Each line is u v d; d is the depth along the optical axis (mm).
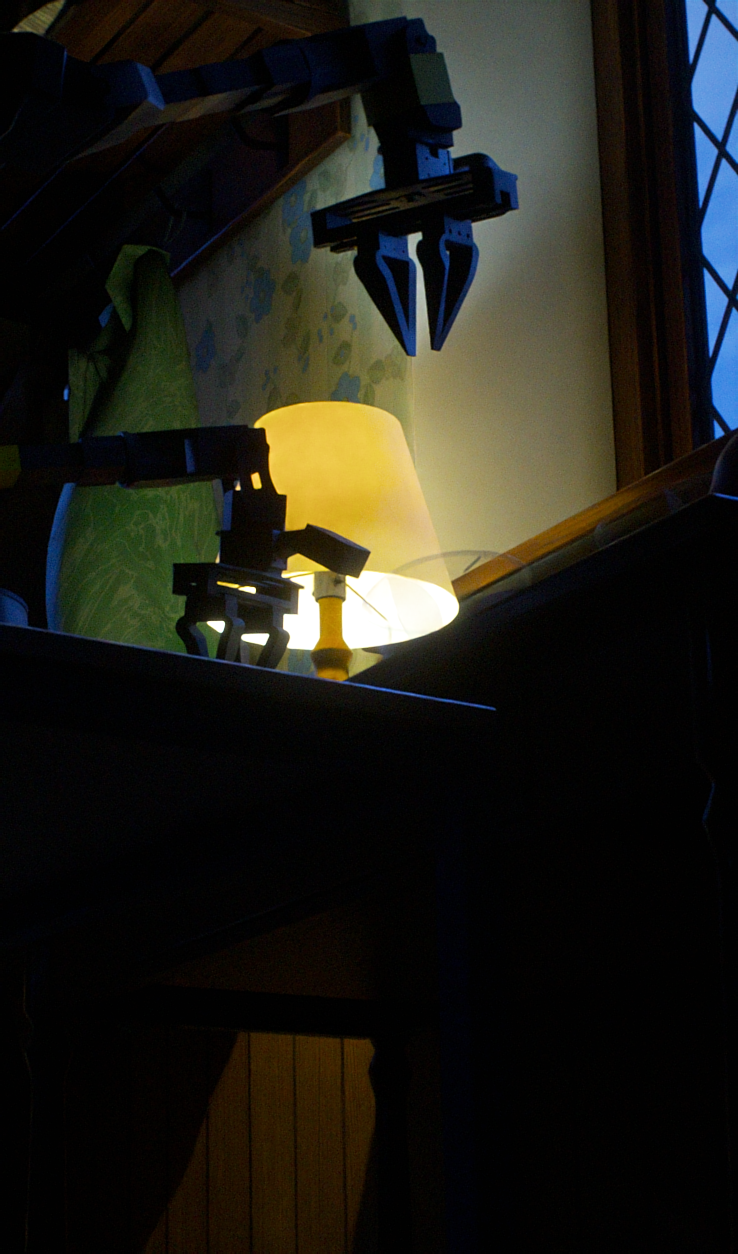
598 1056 2200
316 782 1499
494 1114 1342
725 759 1425
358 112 2813
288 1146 2646
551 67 2843
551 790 1579
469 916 1366
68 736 1392
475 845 1380
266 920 1876
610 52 2849
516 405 2691
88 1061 3097
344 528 2266
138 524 2821
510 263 2738
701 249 2765
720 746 1425
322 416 2330
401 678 1685
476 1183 1324
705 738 1433
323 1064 2606
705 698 1438
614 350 2765
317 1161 2590
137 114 1645
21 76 1583
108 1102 3033
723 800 1420
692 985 2101
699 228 2759
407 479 2337
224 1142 2768
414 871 1706
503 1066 1353
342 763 1357
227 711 1313
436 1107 2412
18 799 1524
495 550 2626
